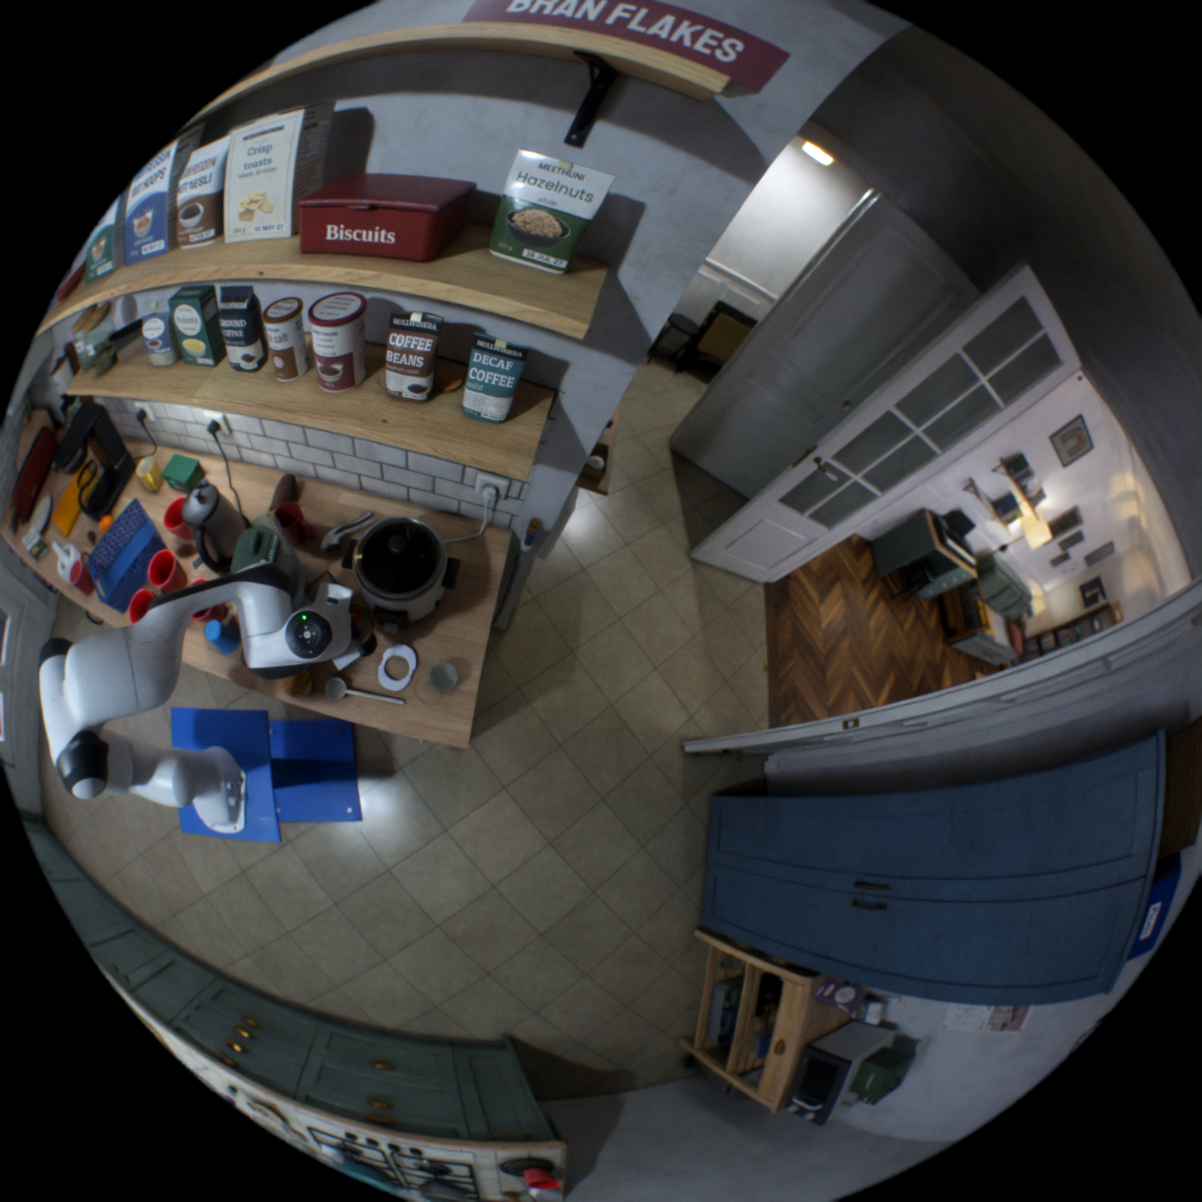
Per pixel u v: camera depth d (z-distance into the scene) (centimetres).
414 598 83.3
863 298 156.4
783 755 217.9
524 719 184.7
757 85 13.9
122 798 74.6
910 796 100.9
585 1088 108.3
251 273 25.7
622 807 186.0
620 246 46.0
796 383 215.5
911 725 127.5
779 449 260.0
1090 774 48.4
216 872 92.9
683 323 299.5
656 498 268.3
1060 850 48.1
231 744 68.8
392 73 14.2
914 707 98.4
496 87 21.5
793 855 137.1
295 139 14.6
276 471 92.2
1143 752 34.1
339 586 62.7
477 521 114.0
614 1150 59.0
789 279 261.6
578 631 212.2
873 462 165.1
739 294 283.2
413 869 138.3
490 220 41.6
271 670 47.0
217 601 40.0
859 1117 48.9
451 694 94.3
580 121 27.1
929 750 134.1
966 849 76.0
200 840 95.1
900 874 92.5
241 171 14.2
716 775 211.7
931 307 141.1
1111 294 44.7
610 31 9.4
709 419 260.2
